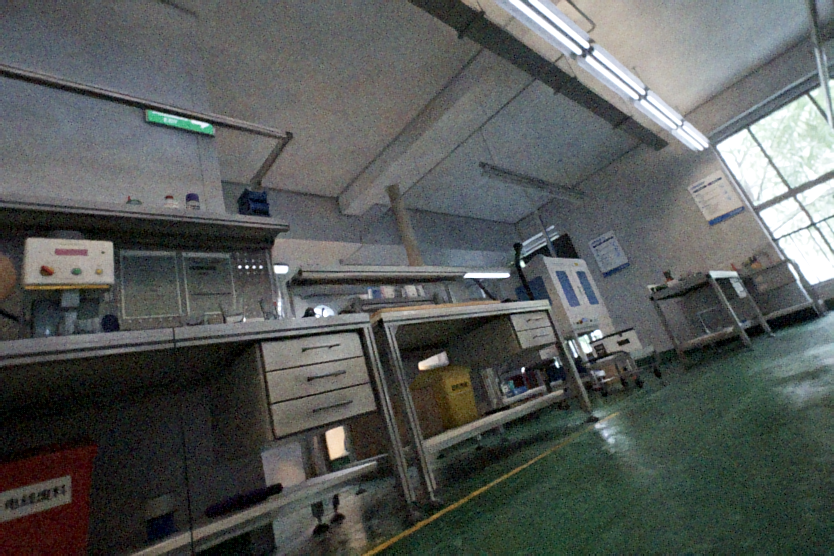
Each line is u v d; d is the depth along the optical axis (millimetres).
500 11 3761
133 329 1839
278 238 4866
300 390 1470
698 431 1455
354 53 3701
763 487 833
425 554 1105
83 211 1702
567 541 885
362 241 5603
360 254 5995
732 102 6187
